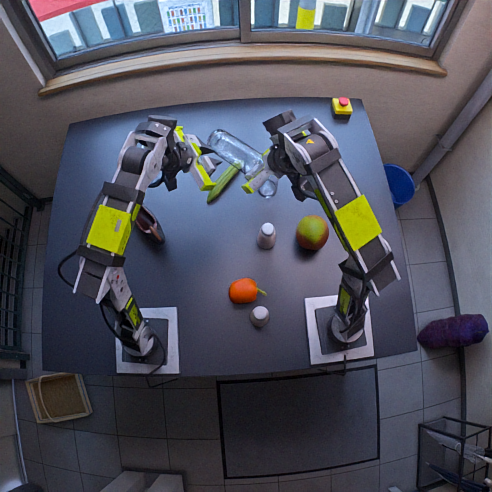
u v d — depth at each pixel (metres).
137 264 1.057
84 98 1.221
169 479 1.433
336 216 0.539
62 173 1.174
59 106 1.231
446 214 1.854
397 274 0.564
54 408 1.642
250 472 1.540
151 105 1.342
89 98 1.228
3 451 1.397
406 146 1.729
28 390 1.613
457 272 1.763
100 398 1.678
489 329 1.416
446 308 1.797
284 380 1.702
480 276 1.520
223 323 0.997
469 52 0.975
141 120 1.236
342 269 0.628
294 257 1.055
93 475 1.520
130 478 1.396
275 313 1.004
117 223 0.571
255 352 0.969
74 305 1.017
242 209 1.107
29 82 1.042
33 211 2.047
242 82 1.260
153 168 0.603
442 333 1.487
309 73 1.216
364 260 0.553
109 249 0.564
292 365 0.955
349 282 0.633
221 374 0.951
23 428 1.590
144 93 1.262
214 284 1.034
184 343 0.980
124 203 0.580
